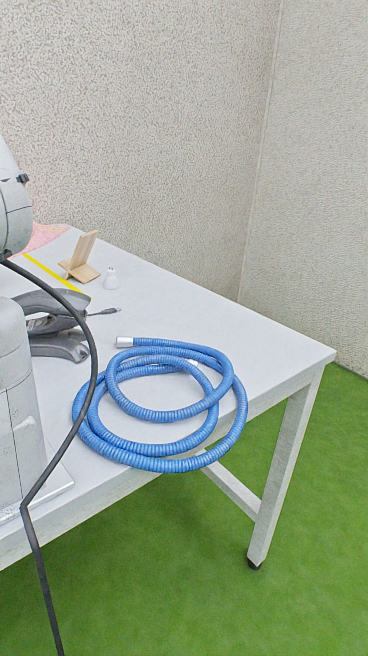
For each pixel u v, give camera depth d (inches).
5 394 12.24
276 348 27.75
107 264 43.32
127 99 61.19
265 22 71.57
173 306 33.54
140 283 38.33
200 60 66.42
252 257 96.12
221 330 29.84
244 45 70.81
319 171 75.64
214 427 19.19
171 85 64.98
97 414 19.10
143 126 64.93
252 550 40.32
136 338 26.23
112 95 59.42
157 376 23.44
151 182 70.61
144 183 69.75
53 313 23.12
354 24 63.43
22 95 51.69
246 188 87.20
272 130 82.04
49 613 14.93
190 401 21.39
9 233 10.77
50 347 24.18
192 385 22.82
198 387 22.67
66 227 58.54
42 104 53.73
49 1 49.00
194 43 64.36
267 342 28.52
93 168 62.47
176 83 65.41
